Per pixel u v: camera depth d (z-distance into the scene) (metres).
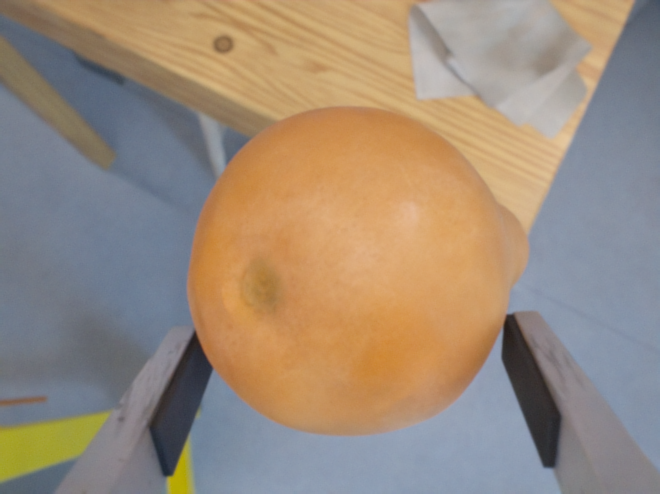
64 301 1.123
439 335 0.087
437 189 0.089
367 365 0.088
